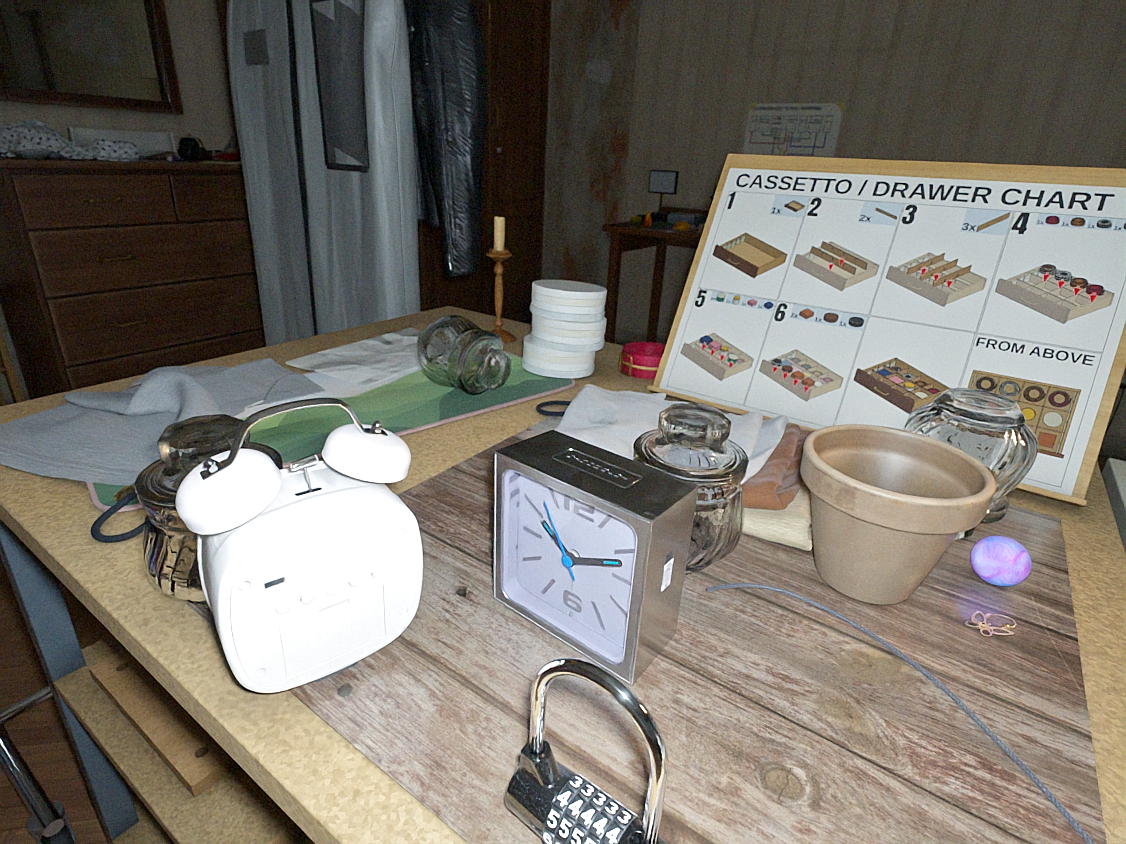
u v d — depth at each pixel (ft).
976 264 2.053
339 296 4.081
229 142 7.989
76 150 6.764
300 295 4.424
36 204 6.036
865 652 1.232
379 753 0.979
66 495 1.645
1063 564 1.545
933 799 0.948
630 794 0.934
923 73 8.057
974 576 1.482
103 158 6.585
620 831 0.786
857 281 2.230
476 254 3.989
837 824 0.905
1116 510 1.914
